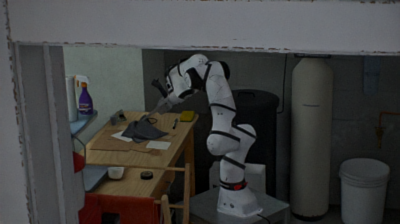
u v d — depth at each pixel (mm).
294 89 4421
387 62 4484
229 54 4680
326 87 4356
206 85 3319
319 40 829
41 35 899
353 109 4630
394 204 4790
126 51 4282
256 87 4717
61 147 1049
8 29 907
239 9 836
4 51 917
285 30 833
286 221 3435
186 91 3724
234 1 834
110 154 3748
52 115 1026
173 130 4047
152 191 3335
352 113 4640
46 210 1034
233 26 844
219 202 3400
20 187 981
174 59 4770
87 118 4037
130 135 3952
